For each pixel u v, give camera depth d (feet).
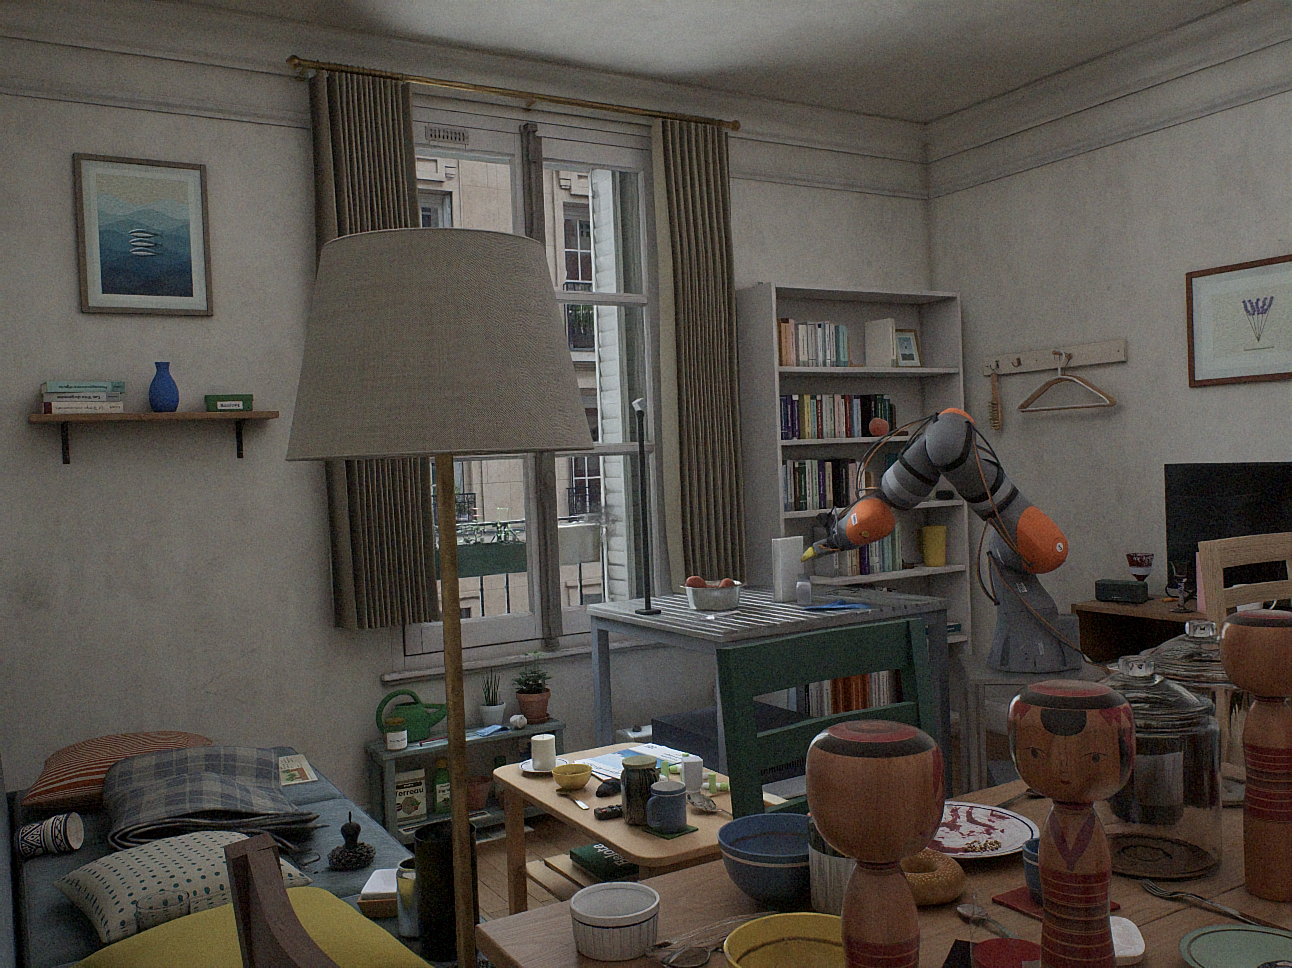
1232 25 11.920
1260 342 11.989
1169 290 12.927
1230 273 12.241
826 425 14.539
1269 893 3.755
